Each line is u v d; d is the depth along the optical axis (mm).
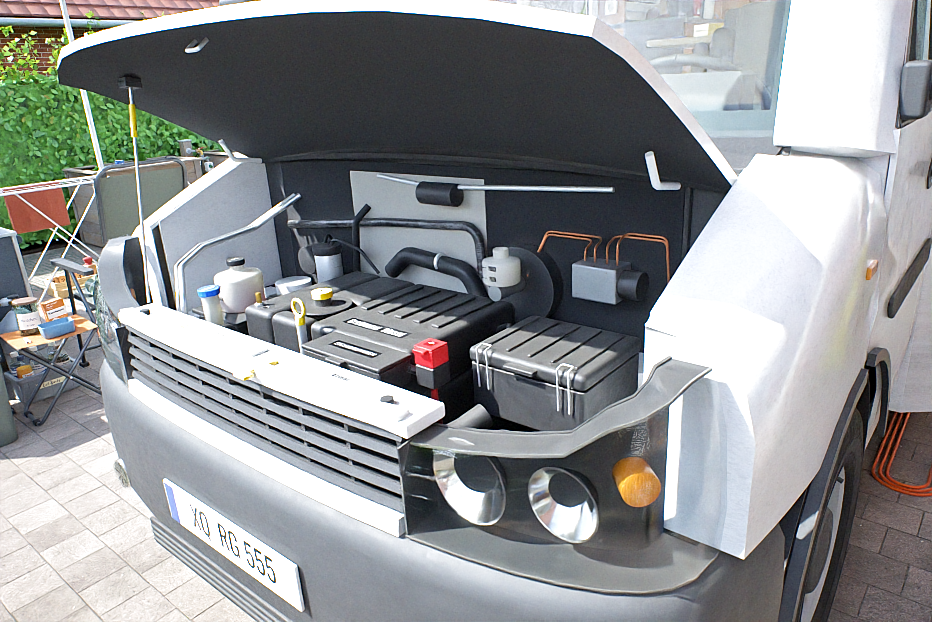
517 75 1061
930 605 1893
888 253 1446
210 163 7603
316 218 2158
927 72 1272
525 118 1279
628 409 956
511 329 1442
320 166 2069
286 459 1305
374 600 1178
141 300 2081
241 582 1506
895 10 1315
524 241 1651
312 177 2110
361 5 893
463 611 1069
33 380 3442
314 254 2009
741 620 1093
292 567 1290
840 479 1609
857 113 1254
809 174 1217
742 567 1080
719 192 1331
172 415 1570
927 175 1764
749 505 1009
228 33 1186
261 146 2080
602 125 1177
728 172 1223
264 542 1361
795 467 1128
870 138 1269
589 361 1263
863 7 1281
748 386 963
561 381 1232
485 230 1716
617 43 834
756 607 1125
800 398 1070
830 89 1264
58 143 6930
